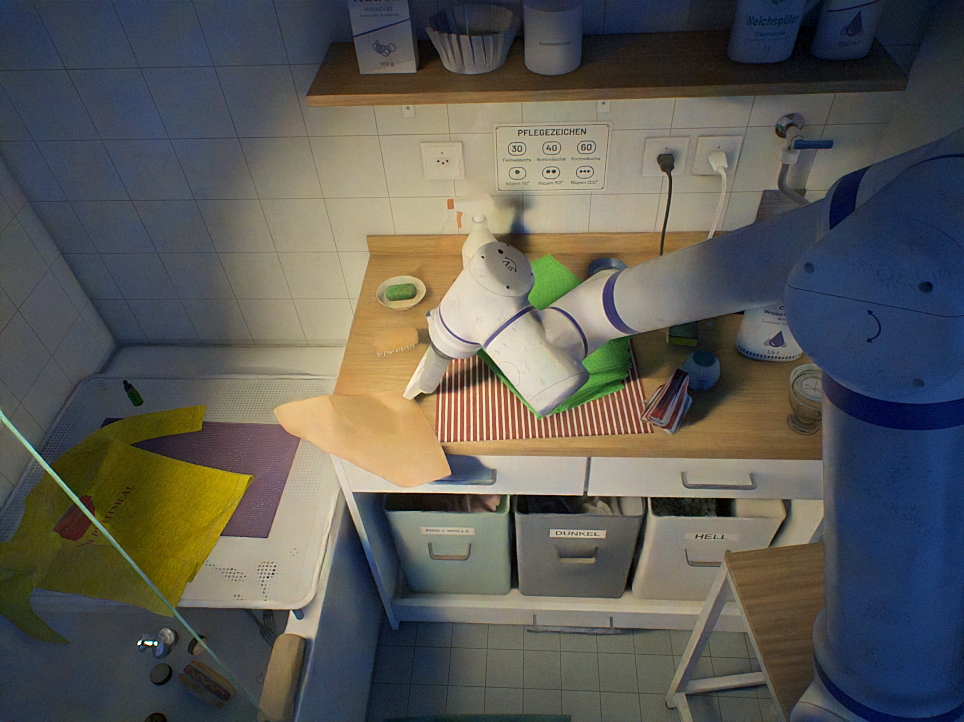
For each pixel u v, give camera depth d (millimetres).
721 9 1237
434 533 1677
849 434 592
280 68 1357
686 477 1320
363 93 1162
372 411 1297
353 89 1174
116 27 1318
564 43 1129
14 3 1297
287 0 1265
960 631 694
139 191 1584
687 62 1177
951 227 475
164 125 1460
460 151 1459
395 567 1906
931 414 537
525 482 1383
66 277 1752
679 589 1835
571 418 1291
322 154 1489
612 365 1252
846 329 520
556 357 1002
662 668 1849
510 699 1815
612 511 1891
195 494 1531
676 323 940
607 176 1491
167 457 1607
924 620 667
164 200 1598
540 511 1886
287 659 1276
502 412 1309
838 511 656
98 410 1727
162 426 1669
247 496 1526
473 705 1810
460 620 1888
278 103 1410
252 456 1600
